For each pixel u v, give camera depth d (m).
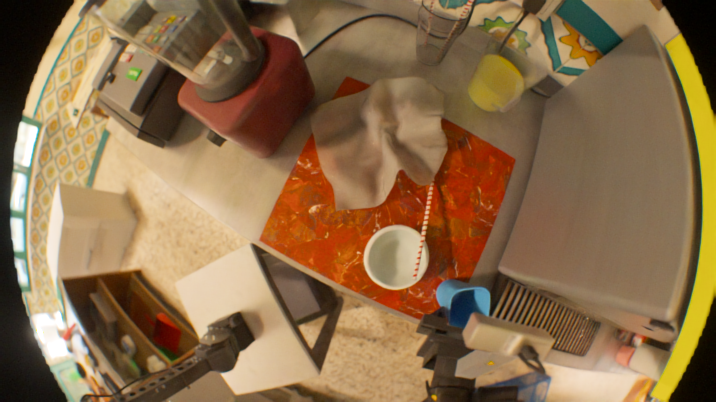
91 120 1.066
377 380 1.234
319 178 0.418
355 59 0.442
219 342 0.394
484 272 0.407
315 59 0.443
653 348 0.079
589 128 0.246
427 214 0.376
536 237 0.310
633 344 0.350
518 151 0.425
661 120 0.100
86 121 1.004
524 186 0.419
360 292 0.402
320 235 0.410
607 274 0.152
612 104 0.194
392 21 0.452
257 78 0.282
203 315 0.563
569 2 0.197
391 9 0.436
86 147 1.113
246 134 0.310
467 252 0.407
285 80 0.313
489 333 0.166
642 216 0.124
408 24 0.451
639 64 0.124
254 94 0.282
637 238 0.125
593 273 0.173
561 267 0.230
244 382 0.545
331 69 0.441
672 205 0.084
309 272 0.409
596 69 0.232
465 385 0.211
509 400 0.164
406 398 1.219
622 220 0.153
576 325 0.374
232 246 1.305
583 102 0.269
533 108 0.434
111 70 0.294
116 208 1.150
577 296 0.188
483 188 0.416
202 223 1.319
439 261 0.406
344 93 0.432
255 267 0.575
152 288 1.275
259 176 0.423
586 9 0.183
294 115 0.402
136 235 1.310
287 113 0.377
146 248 1.302
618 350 0.375
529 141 0.427
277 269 1.048
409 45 0.445
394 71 0.439
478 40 0.413
